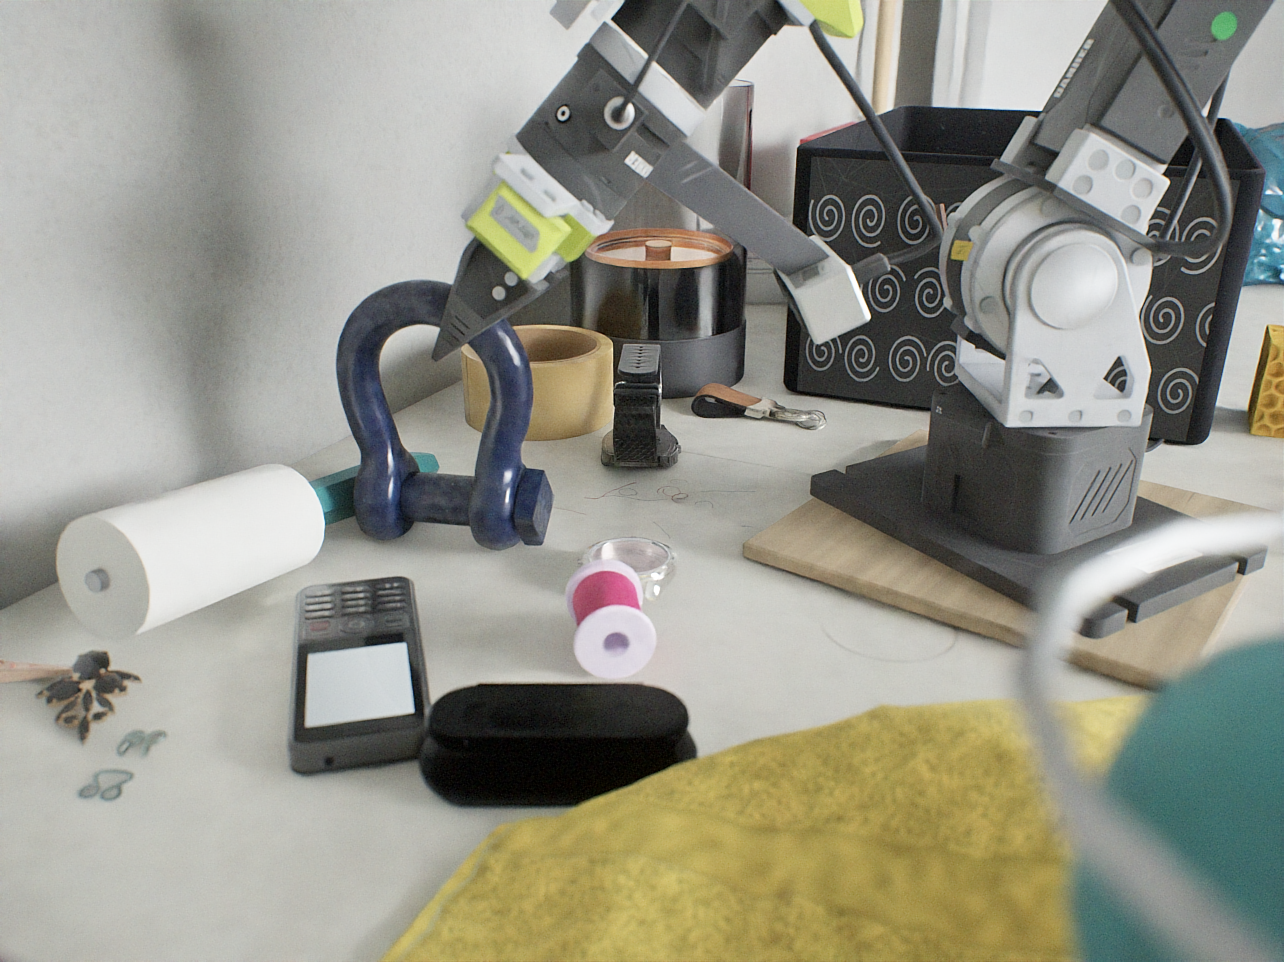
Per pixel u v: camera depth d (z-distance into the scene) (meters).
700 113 0.461
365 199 0.673
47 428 0.501
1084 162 0.452
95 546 0.436
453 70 0.731
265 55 0.581
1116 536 0.527
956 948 0.285
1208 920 0.077
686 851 0.322
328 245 0.650
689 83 0.448
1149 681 0.437
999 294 0.482
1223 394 0.779
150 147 0.526
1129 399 0.491
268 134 0.592
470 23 0.739
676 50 0.440
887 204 0.699
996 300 0.481
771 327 0.934
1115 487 0.521
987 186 0.512
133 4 0.504
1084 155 0.451
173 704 0.427
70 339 0.504
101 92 0.497
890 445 0.684
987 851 0.291
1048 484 0.495
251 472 0.504
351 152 0.654
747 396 0.742
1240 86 2.325
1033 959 0.267
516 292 0.468
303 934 0.322
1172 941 0.080
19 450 0.490
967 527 0.534
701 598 0.506
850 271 0.454
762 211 0.476
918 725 0.327
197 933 0.322
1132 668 0.440
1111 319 0.477
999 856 0.287
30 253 0.479
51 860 0.349
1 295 0.470
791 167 1.409
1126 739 0.118
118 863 0.348
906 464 0.608
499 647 0.467
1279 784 0.104
